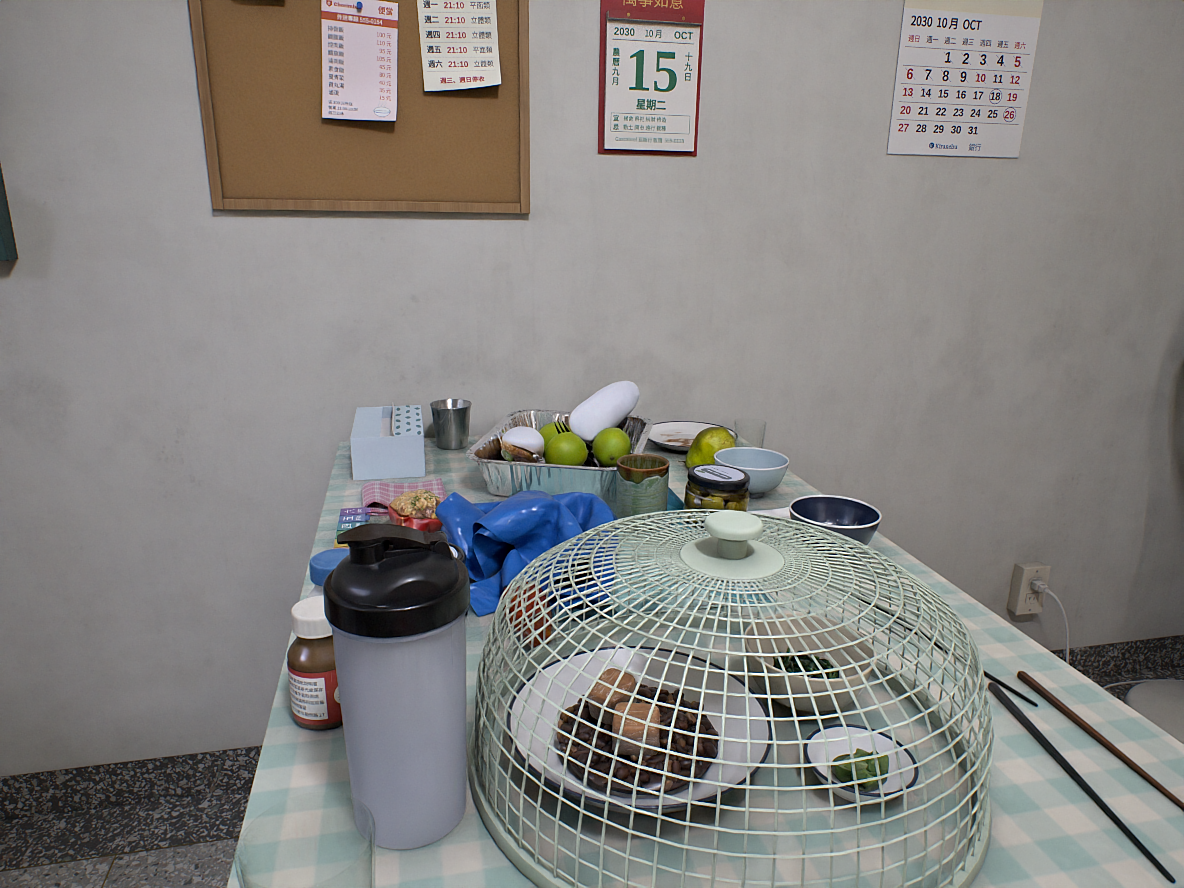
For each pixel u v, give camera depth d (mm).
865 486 1810
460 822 584
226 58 1296
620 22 1407
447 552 534
